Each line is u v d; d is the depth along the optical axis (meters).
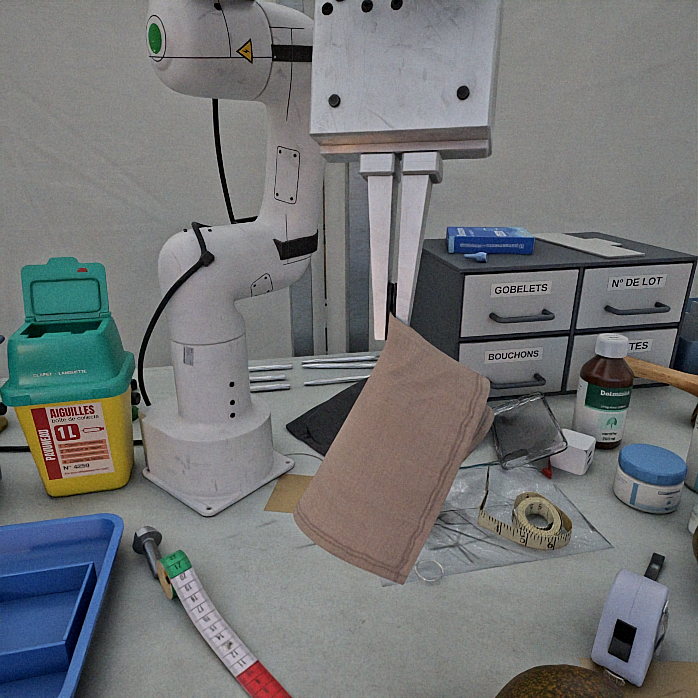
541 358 0.814
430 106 0.273
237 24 0.450
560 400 0.829
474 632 0.442
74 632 0.421
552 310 0.790
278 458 0.668
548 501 0.568
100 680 0.407
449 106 0.270
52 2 0.872
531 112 1.049
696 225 1.202
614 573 0.502
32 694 0.394
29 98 0.907
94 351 0.556
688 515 0.579
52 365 0.550
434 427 0.297
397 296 0.299
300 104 0.531
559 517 0.546
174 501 0.601
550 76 1.033
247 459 0.596
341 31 0.283
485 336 0.788
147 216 1.002
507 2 0.977
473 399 0.301
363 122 0.282
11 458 0.687
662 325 0.837
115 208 0.987
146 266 1.032
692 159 1.146
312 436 0.716
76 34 0.890
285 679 0.405
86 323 0.613
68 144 0.939
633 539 0.544
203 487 0.590
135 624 0.451
